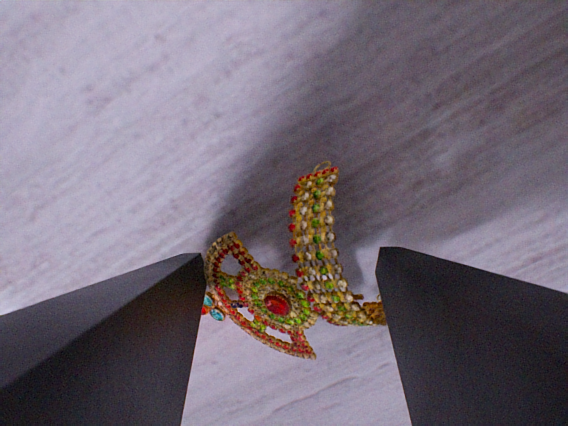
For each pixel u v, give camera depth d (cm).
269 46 8.6
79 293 6.3
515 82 9.0
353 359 12.7
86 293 6.3
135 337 5.9
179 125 9.4
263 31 8.5
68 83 9.0
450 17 8.4
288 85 9.0
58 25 8.4
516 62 8.8
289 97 9.1
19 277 11.2
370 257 11.0
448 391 5.8
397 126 9.4
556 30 8.5
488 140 9.6
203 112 9.3
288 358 12.6
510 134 9.5
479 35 8.6
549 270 11.2
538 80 9.0
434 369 6.4
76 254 10.9
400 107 9.2
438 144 9.6
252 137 9.5
